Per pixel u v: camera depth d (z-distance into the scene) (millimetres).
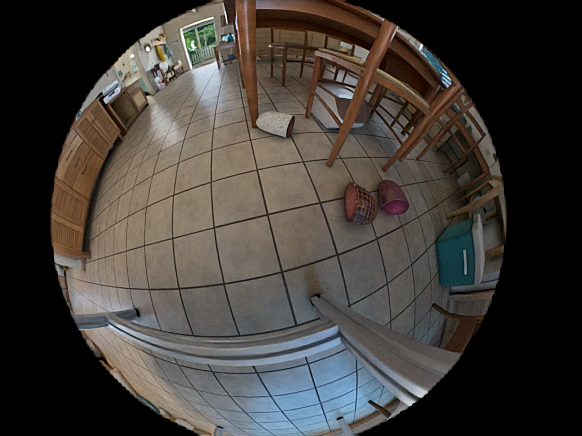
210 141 587
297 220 472
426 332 276
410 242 455
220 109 695
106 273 331
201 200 486
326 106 414
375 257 436
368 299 389
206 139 593
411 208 510
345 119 322
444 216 515
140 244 418
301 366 306
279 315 377
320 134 614
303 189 509
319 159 559
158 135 646
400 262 428
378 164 578
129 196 490
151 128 701
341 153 579
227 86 866
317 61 302
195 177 518
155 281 378
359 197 387
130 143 672
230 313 372
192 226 455
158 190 499
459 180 667
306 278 415
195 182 511
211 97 785
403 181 560
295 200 494
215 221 463
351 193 436
